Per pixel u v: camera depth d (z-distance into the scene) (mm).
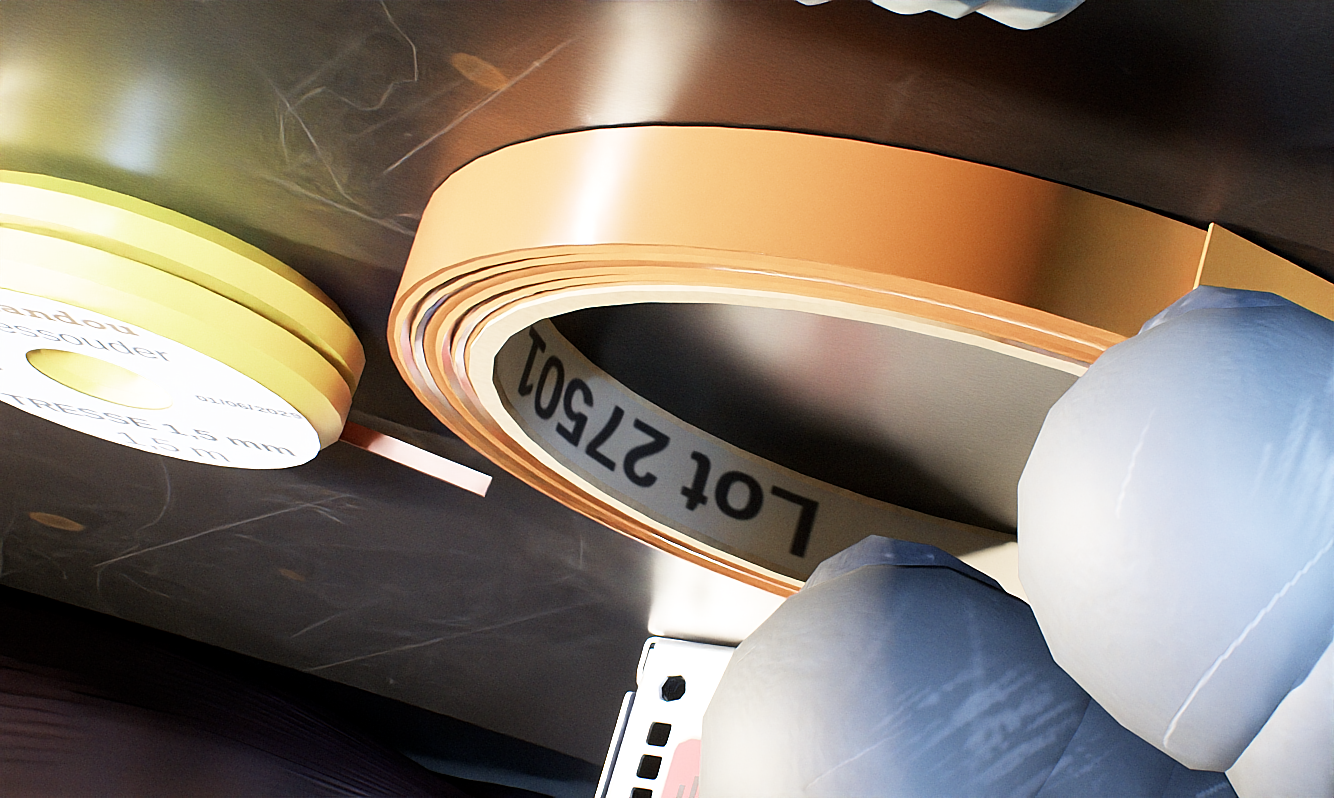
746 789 106
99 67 251
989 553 299
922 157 221
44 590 450
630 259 230
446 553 367
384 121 245
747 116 225
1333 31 189
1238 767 94
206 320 276
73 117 264
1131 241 219
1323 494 90
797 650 107
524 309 246
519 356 272
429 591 387
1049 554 94
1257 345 93
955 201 220
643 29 216
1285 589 90
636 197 229
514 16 220
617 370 286
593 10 215
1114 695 95
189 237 277
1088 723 106
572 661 401
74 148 271
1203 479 91
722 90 222
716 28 212
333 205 266
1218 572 90
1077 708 106
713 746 108
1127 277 219
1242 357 93
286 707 452
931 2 149
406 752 491
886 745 104
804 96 219
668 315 269
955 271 218
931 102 214
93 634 451
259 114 251
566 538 346
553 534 346
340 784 444
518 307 246
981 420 272
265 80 244
